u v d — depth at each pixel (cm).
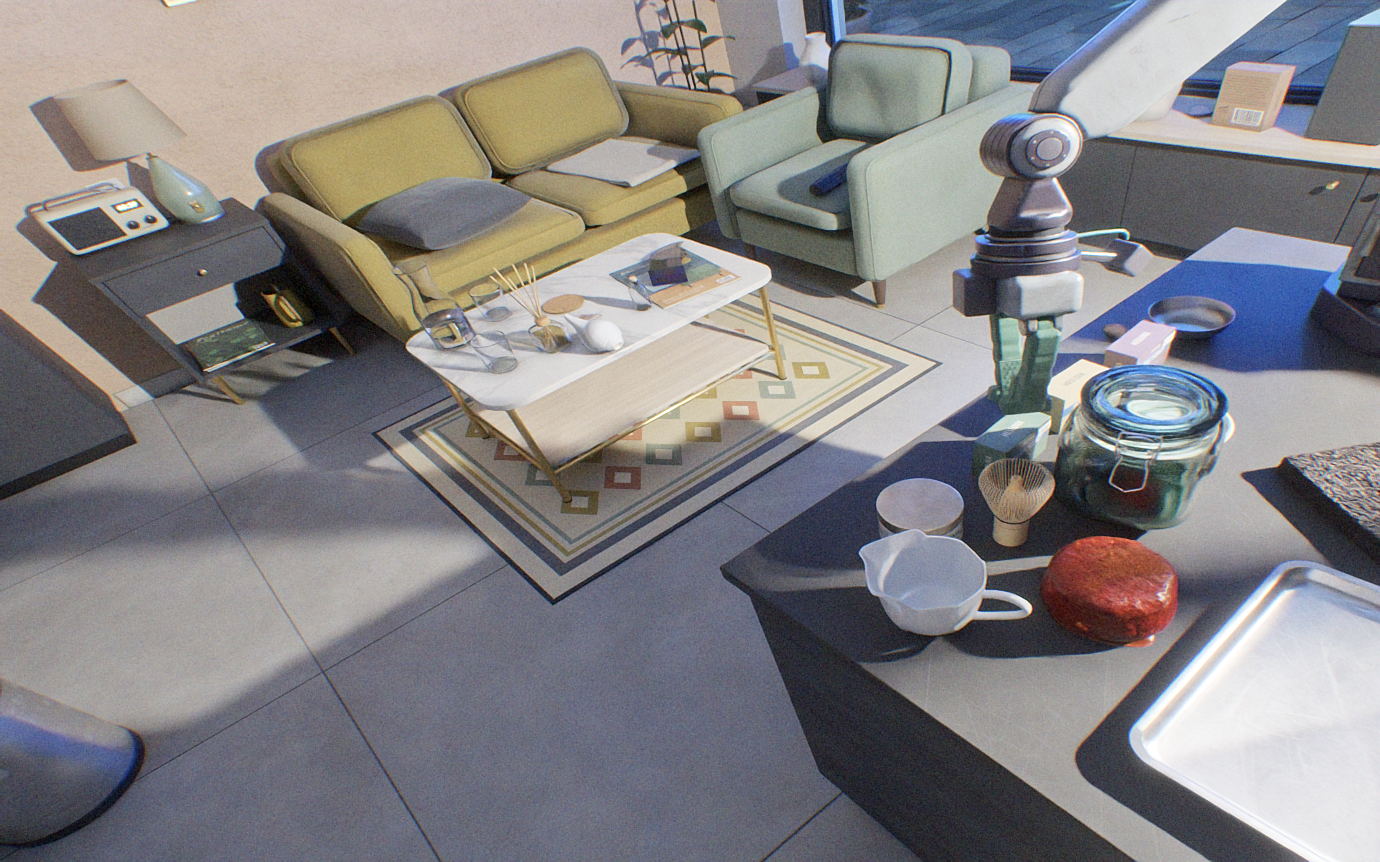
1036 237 56.6
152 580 195.1
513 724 146.2
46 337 243.1
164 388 270.0
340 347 277.8
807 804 125.8
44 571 204.9
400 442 224.4
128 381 263.1
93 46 214.7
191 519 212.4
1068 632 62.1
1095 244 247.3
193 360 252.5
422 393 244.3
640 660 152.9
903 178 203.8
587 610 165.0
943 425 84.1
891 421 197.3
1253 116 197.9
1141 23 46.0
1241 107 198.9
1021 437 73.1
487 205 229.3
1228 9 46.0
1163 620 58.6
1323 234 198.1
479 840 130.0
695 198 268.7
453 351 183.8
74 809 141.7
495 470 207.0
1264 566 64.0
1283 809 49.6
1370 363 80.9
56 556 209.1
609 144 279.7
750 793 128.7
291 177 246.5
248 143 247.1
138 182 235.9
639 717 143.1
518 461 208.4
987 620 64.2
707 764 133.9
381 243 246.0
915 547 64.3
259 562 193.9
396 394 246.3
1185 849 49.0
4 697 132.5
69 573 202.6
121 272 214.4
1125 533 68.9
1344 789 50.0
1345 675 55.6
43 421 224.9
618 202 247.5
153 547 205.4
